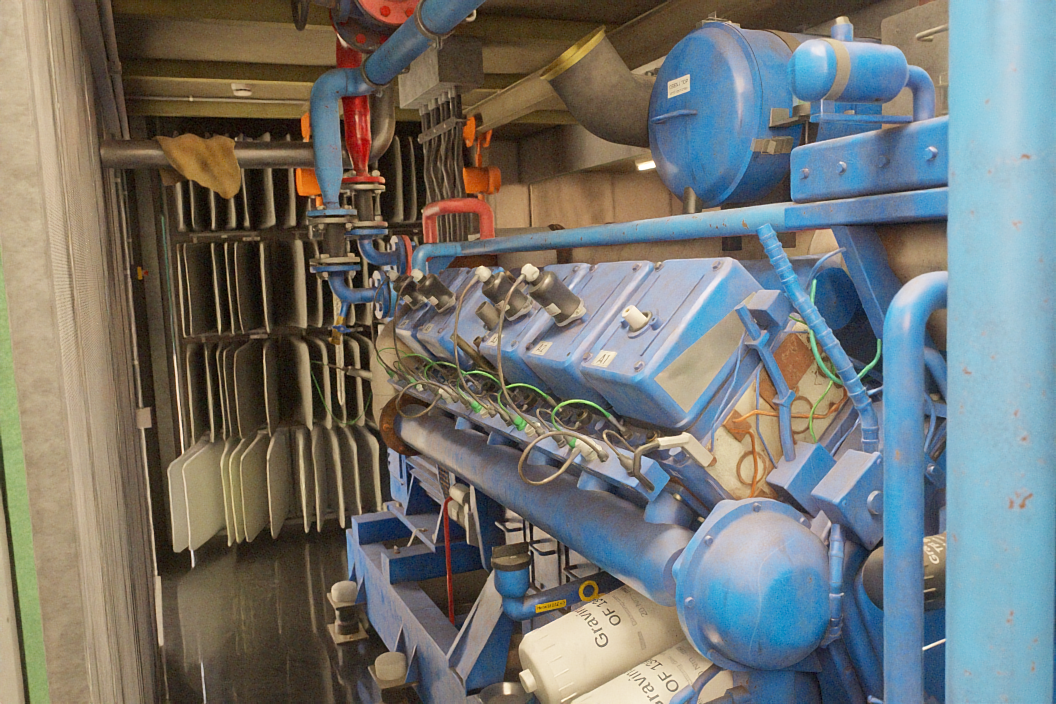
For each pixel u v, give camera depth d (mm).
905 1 3414
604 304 1478
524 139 6879
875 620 1224
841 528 1180
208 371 4934
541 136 6586
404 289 2324
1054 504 671
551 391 1671
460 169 3544
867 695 1274
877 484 1168
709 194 1677
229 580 4732
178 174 2759
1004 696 677
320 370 5318
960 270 669
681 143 1692
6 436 895
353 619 3944
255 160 2734
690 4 3047
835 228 1191
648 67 4462
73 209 1368
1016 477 657
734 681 1304
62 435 929
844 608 1220
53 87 1204
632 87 1859
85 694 958
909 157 1058
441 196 3810
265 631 4035
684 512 1335
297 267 5194
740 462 1272
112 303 2435
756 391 1267
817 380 1319
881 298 1208
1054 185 639
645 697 1306
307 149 2789
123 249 3609
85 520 1111
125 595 1813
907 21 1239
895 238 1191
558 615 2307
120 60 3859
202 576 4815
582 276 1675
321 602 4358
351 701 3343
